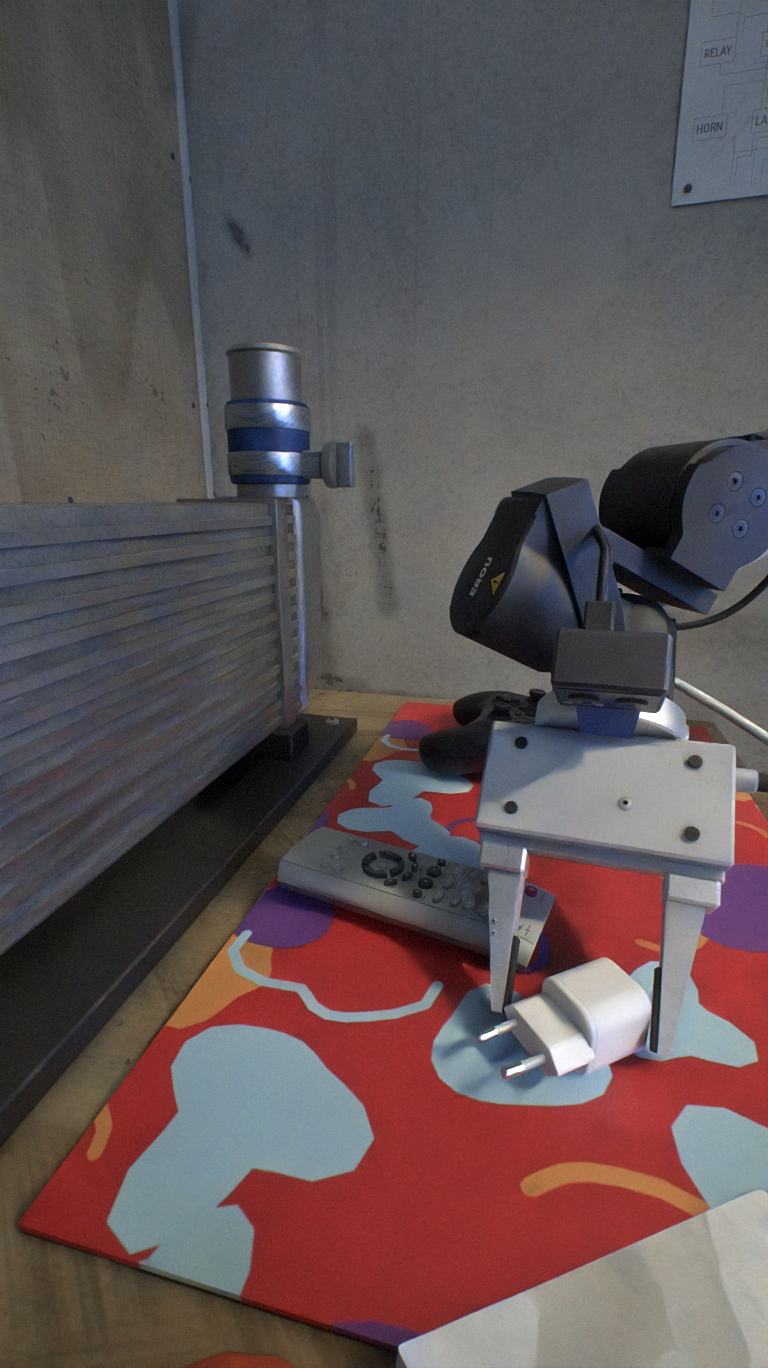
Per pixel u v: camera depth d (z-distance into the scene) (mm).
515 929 285
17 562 252
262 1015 279
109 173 754
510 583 277
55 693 278
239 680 447
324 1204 205
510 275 849
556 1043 239
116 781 324
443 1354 167
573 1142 225
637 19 741
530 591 280
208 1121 231
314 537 552
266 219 900
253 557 453
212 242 927
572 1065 236
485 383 895
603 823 280
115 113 755
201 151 894
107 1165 216
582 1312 177
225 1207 203
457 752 496
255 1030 271
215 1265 188
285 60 837
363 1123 231
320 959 313
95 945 305
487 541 313
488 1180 212
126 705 322
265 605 478
